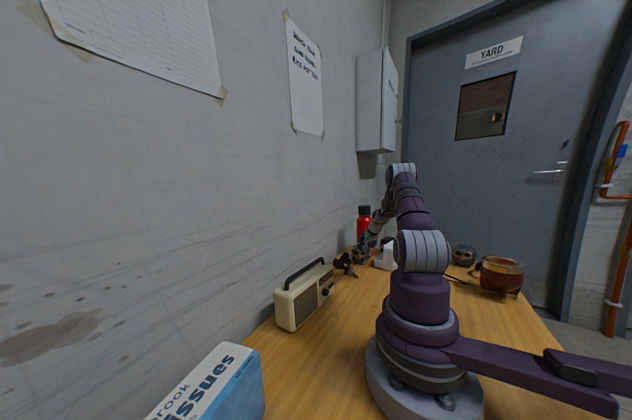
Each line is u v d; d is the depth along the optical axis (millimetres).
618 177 1298
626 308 1394
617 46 1294
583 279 1439
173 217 371
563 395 268
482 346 311
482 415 313
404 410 313
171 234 370
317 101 776
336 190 973
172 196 368
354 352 454
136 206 326
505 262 625
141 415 356
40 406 273
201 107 404
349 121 1065
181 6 371
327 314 578
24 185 248
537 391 276
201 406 261
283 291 508
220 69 435
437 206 1837
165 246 363
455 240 1822
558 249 1533
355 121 1140
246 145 502
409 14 1596
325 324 541
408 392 328
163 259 361
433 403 314
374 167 1541
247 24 490
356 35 1074
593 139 1342
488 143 1598
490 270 601
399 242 325
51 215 262
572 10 1350
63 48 269
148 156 336
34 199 253
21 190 246
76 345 288
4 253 242
